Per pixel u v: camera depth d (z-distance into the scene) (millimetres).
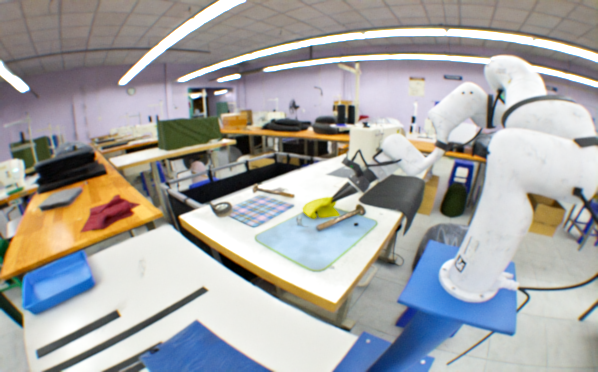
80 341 160
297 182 947
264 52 3761
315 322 296
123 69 4666
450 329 308
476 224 270
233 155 3717
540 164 172
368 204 728
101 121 4686
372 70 5508
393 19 3171
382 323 896
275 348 244
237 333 266
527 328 596
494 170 227
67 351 127
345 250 486
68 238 431
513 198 209
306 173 1071
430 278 336
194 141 1946
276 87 7590
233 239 531
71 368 101
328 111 6674
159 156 1598
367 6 2739
